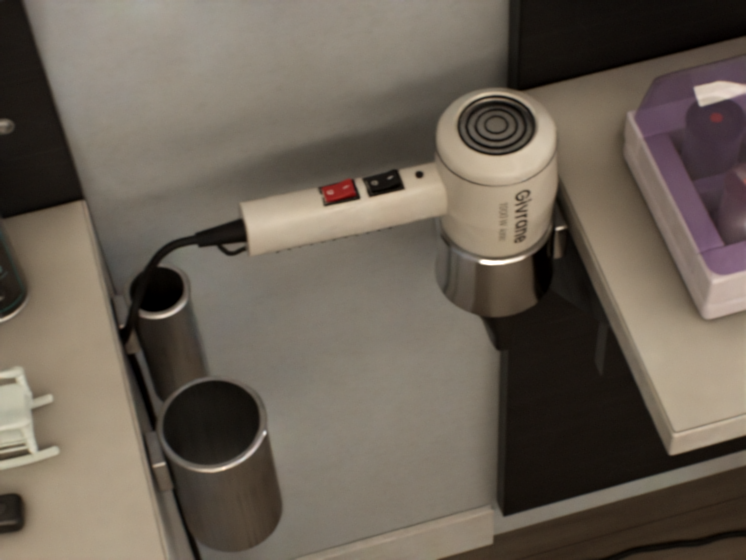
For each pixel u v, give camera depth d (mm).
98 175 1315
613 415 1821
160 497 1233
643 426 1862
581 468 1905
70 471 1151
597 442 1863
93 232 1287
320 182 1399
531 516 2037
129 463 1152
